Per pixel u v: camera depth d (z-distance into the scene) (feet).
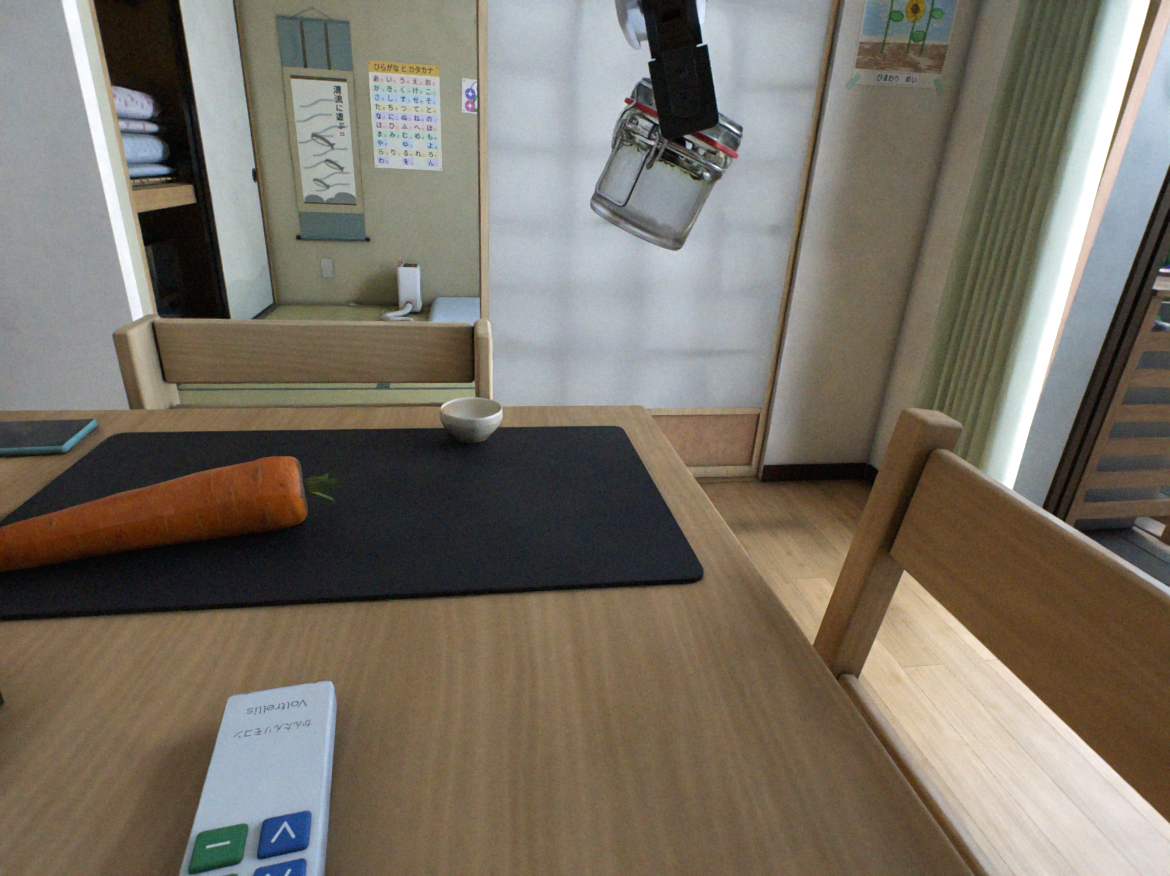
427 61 13.920
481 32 5.686
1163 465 6.731
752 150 6.431
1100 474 6.405
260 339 2.802
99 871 0.938
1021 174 5.309
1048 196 5.076
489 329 2.896
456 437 2.361
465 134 14.583
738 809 1.079
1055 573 1.243
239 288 12.935
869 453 7.967
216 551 1.664
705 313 7.020
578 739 1.194
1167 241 5.291
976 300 5.805
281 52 13.441
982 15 6.127
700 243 6.713
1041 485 6.076
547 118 6.033
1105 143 4.715
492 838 1.012
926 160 6.654
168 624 1.424
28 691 1.234
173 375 2.804
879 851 1.024
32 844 0.969
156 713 1.201
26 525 1.518
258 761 1.037
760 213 6.688
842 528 6.906
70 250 5.774
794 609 5.582
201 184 11.440
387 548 1.714
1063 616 1.219
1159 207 5.163
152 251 13.696
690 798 1.094
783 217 6.742
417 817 1.038
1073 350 5.542
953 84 6.399
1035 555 1.289
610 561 1.709
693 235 6.670
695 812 1.070
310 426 2.475
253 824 0.940
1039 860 3.610
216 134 11.885
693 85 1.128
